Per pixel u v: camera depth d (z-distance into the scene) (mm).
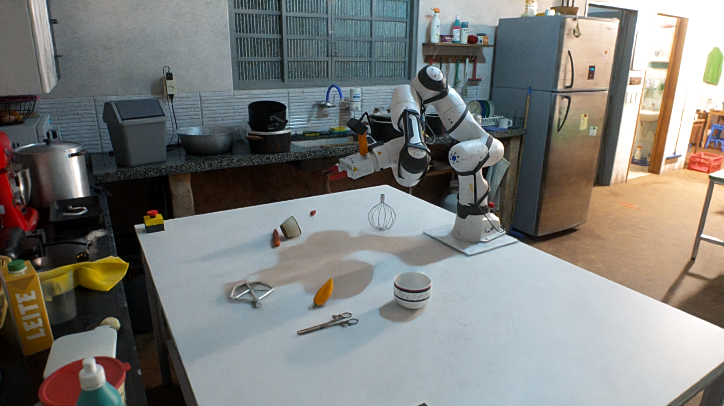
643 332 1213
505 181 3857
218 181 3103
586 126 3812
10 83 1466
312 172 3456
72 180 1921
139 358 2366
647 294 3068
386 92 3602
